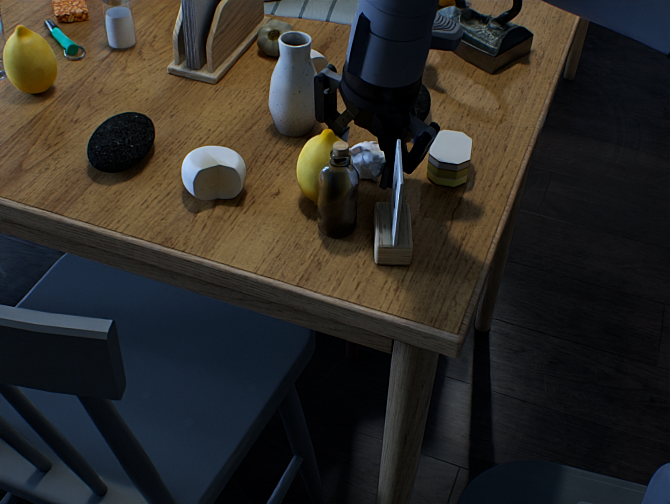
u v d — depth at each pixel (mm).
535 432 1620
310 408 1637
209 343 1140
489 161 986
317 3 1257
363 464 1549
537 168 2249
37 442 1013
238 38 1125
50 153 957
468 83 1111
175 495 970
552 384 1709
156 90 1063
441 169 930
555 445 1600
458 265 852
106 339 619
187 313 1178
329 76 871
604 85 2579
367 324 810
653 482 845
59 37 1124
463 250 869
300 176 883
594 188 2196
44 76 1014
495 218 910
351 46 779
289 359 1126
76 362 639
